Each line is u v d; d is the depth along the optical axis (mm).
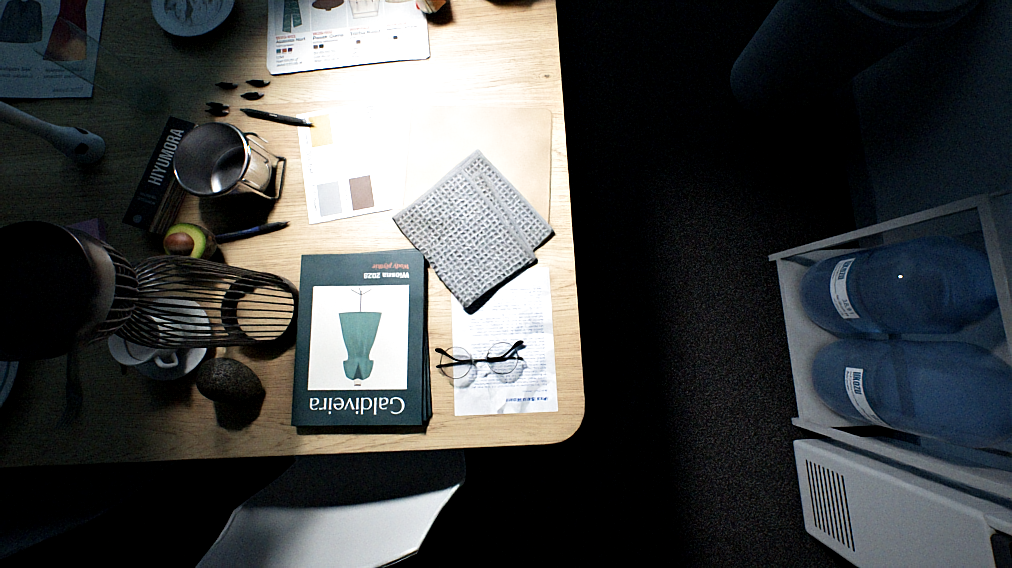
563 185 609
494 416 564
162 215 593
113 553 1247
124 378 584
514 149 617
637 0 1473
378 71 644
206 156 605
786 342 1288
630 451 1253
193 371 583
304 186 619
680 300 1315
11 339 303
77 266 310
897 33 918
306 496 687
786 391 1267
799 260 1265
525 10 653
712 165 1378
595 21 1465
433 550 1226
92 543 1252
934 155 1087
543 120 623
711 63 1431
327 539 565
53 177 631
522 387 569
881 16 905
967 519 754
